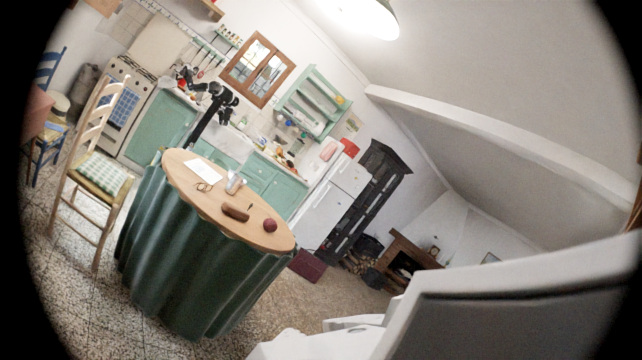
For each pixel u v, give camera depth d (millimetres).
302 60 3416
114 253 1254
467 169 4219
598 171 1448
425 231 5773
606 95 986
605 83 934
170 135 2458
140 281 1103
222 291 1188
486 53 1673
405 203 5477
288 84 3463
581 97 1204
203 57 2797
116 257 1261
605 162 1381
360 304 3746
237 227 1234
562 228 2932
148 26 2250
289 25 3137
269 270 1317
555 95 1421
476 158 3558
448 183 5876
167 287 1109
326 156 3498
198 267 1120
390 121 4498
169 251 1105
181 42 2537
